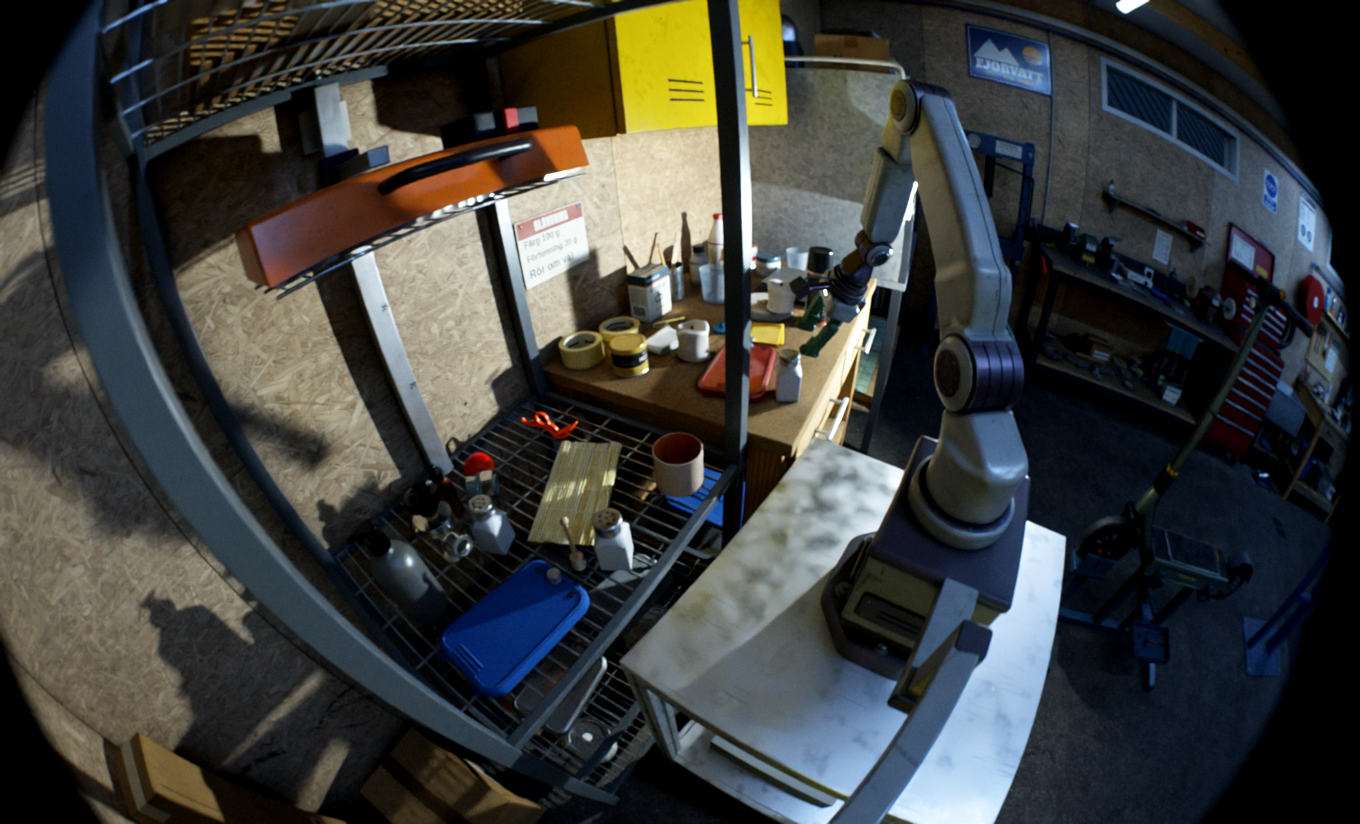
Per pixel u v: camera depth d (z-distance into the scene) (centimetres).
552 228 94.7
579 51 58.4
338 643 21.0
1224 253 98.8
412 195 34.1
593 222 105.8
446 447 86.9
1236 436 107.6
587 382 97.9
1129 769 42.6
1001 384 32.4
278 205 45.0
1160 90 84.5
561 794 91.9
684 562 161.1
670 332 110.7
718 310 122.5
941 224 35.9
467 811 66.2
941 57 183.3
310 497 61.5
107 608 23.0
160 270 29.6
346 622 23.1
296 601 18.3
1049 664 92.3
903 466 187.5
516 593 58.9
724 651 51.5
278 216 24.5
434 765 75.5
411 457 79.8
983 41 157.8
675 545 66.5
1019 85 161.4
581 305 111.3
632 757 102.2
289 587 17.9
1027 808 56.0
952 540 35.4
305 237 26.8
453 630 53.5
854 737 38.8
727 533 91.9
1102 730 63.0
